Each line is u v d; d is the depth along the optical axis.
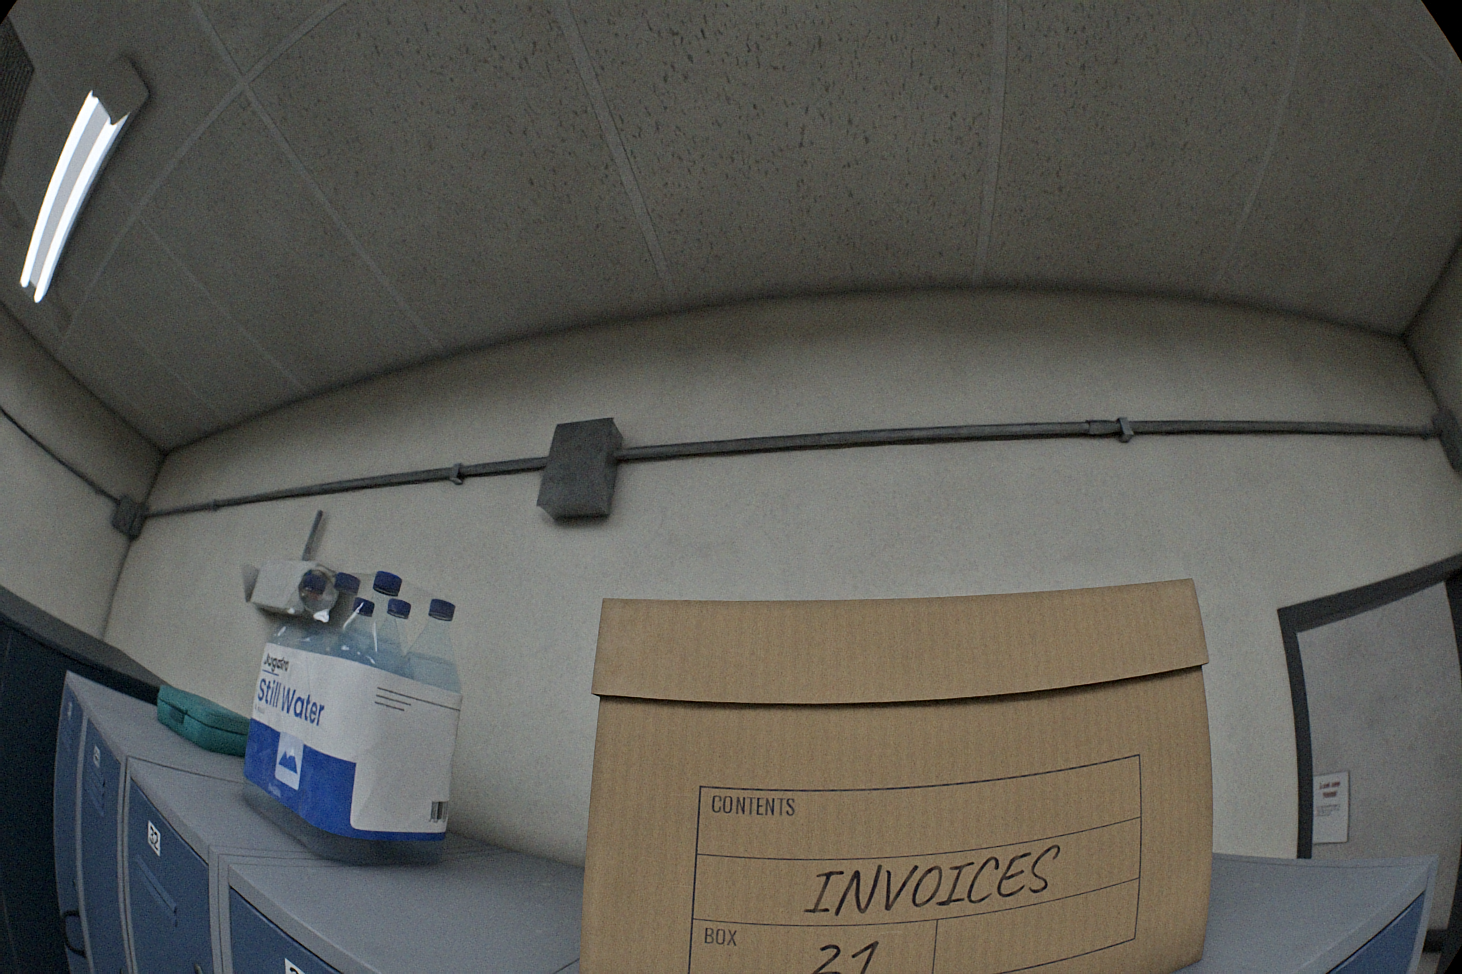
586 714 0.690
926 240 0.834
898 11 0.477
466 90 0.595
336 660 0.419
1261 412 0.638
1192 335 0.750
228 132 0.526
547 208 0.818
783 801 0.245
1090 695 0.239
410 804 0.426
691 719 0.273
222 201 0.659
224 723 0.572
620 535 0.816
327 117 0.577
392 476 0.983
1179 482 0.637
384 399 1.165
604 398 0.965
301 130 0.583
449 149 0.689
